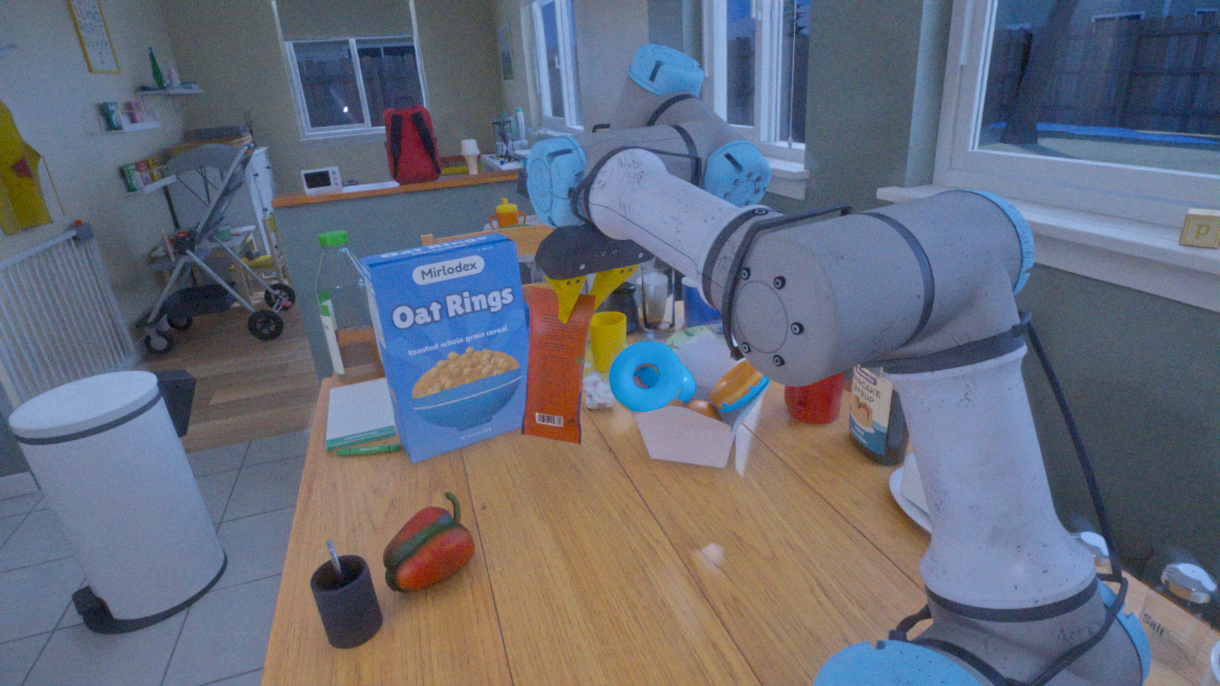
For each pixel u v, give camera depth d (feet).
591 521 2.444
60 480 4.727
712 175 1.546
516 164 13.134
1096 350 3.303
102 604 5.237
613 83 9.555
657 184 1.266
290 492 6.980
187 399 5.442
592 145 1.420
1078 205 3.487
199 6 15.683
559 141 1.410
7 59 8.551
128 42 13.006
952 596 1.127
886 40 4.295
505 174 7.780
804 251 0.905
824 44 4.903
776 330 0.944
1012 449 1.076
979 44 3.907
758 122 6.455
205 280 14.404
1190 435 2.935
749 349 1.017
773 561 2.185
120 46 12.555
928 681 0.987
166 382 5.294
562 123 13.775
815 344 0.911
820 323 0.895
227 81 16.429
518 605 2.070
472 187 7.758
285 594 2.306
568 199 1.392
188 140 15.841
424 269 2.655
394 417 3.319
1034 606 1.045
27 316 7.843
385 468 2.873
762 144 6.425
